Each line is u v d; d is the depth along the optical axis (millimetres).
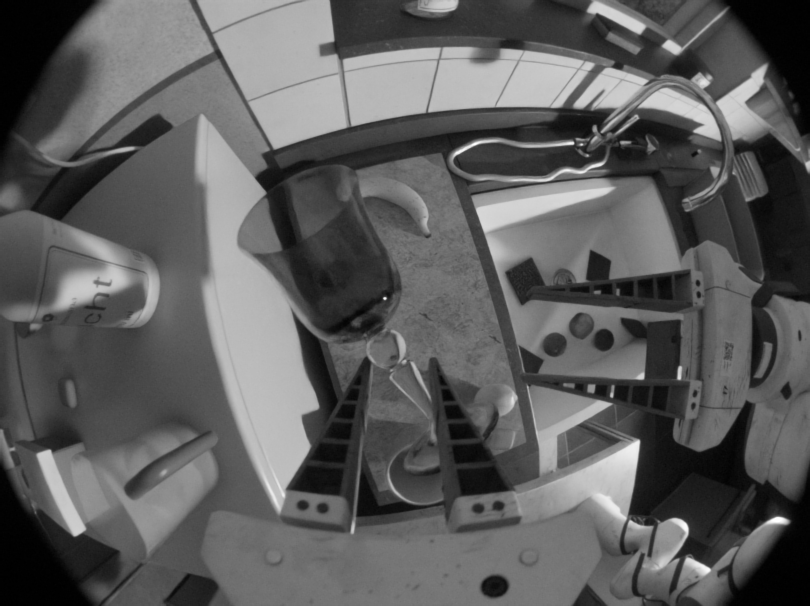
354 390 162
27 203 124
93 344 192
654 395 137
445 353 474
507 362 481
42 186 138
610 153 546
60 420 170
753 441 105
